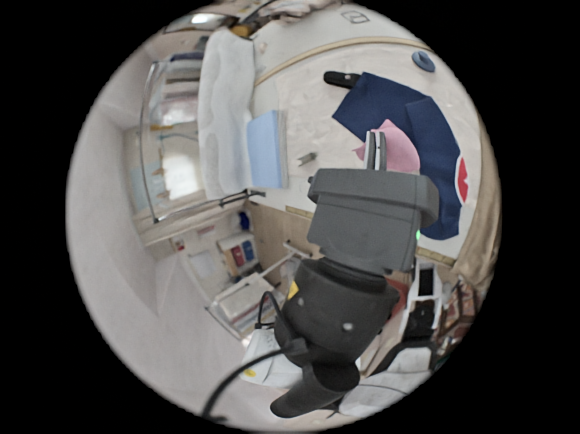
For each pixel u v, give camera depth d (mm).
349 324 51
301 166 443
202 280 2656
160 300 1081
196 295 2264
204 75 281
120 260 604
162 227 1614
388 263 60
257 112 499
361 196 82
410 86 109
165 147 1560
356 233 79
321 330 54
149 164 1409
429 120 116
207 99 334
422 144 158
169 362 409
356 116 256
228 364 1664
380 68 135
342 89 243
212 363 1192
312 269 82
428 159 156
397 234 61
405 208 61
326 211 99
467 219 94
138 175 1294
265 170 497
